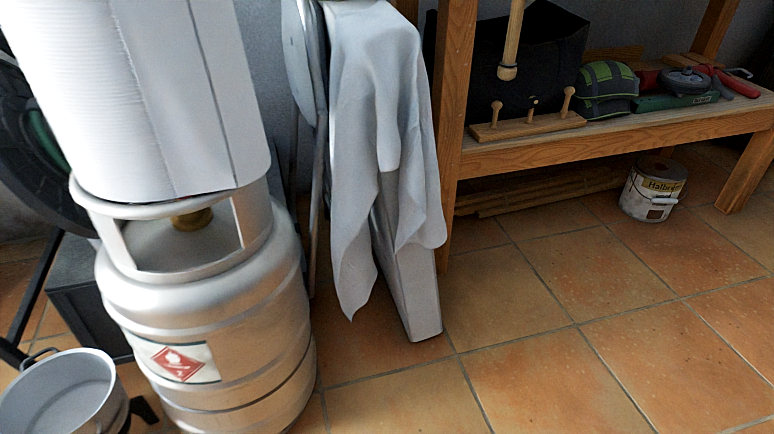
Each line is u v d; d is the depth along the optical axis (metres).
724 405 0.987
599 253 1.362
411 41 0.642
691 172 1.713
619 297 1.227
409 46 0.647
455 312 1.184
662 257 1.350
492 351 1.092
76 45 0.426
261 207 0.655
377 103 0.625
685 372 1.050
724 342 1.117
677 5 1.557
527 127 1.090
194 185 0.543
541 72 1.100
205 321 0.630
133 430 0.939
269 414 0.823
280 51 1.283
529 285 1.260
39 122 0.799
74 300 0.925
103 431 0.795
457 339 1.118
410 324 1.050
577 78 1.139
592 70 1.120
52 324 1.149
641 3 1.512
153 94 0.468
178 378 0.705
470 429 0.943
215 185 0.550
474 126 1.093
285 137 1.442
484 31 1.254
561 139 1.113
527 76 1.097
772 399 0.999
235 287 0.631
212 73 0.490
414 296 0.990
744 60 1.789
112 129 0.480
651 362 1.070
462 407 0.981
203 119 0.500
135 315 0.620
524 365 1.062
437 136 1.007
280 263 0.683
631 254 1.359
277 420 0.848
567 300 1.218
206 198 0.556
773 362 1.071
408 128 0.690
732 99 1.248
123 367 1.054
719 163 1.764
